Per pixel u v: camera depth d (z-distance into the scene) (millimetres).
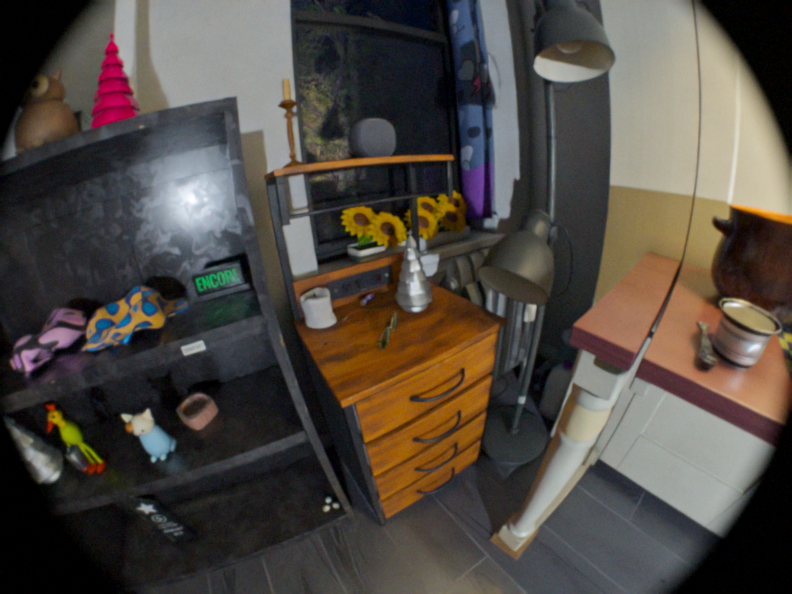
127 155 308
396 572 531
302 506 671
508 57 881
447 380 562
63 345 280
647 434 556
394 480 592
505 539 555
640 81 387
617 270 587
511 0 796
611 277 606
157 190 438
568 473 374
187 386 576
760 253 187
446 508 709
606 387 286
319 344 579
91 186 349
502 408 1053
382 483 571
